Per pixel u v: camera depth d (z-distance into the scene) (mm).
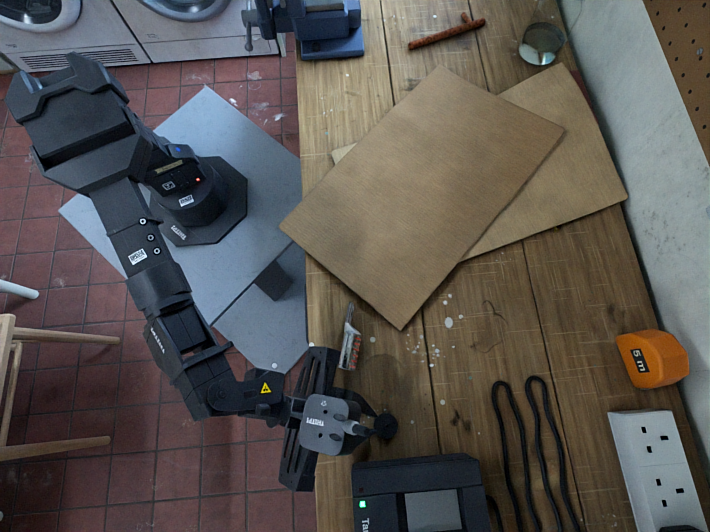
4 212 1593
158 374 1396
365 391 513
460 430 497
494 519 468
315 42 665
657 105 530
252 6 1572
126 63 1784
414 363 523
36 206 1601
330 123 638
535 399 508
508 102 622
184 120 865
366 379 517
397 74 666
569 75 607
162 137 842
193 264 764
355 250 563
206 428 1340
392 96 655
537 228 570
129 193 375
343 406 332
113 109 377
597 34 640
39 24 1526
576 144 592
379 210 580
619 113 604
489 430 497
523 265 562
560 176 590
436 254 557
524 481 479
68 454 1320
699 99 442
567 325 536
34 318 1460
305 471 405
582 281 554
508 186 587
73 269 1517
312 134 632
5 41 1626
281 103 1743
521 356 524
